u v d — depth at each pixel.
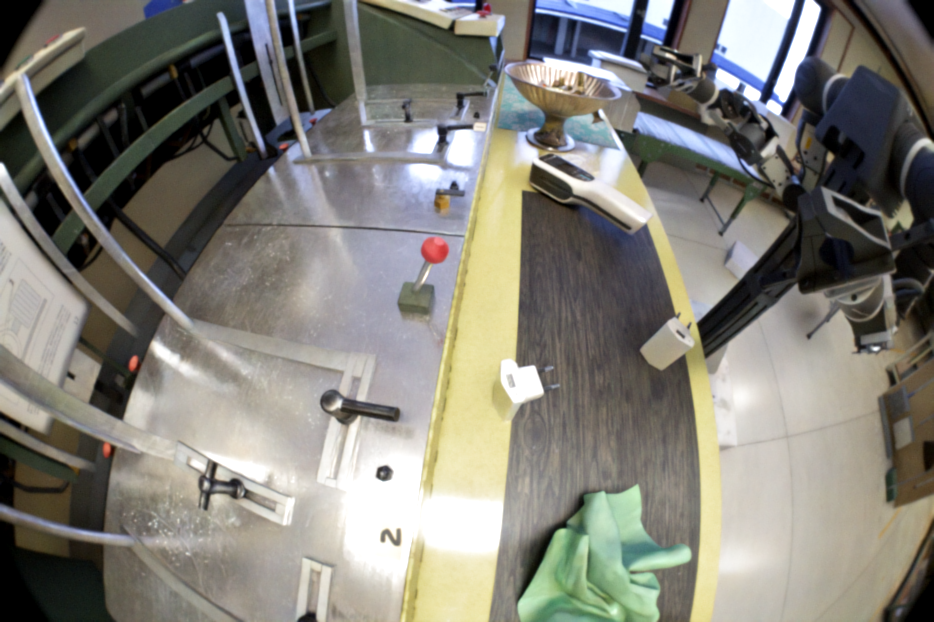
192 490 0.171
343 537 0.178
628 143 1.372
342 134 0.511
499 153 0.580
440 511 0.245
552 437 0.287
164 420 0.201
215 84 0.291
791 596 0.423
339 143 0.488
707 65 0.277
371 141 0.488
